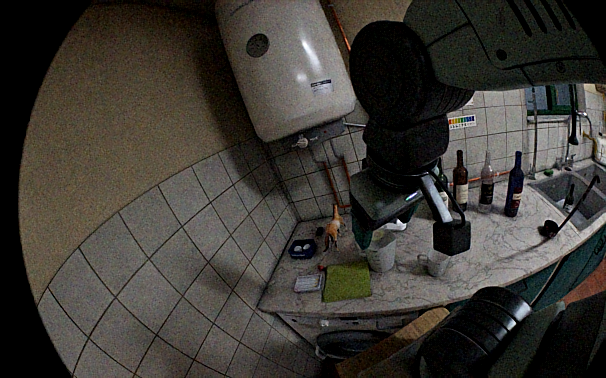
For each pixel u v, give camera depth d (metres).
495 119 0.642
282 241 0.974
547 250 0.336
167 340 0.277
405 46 0.063
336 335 0.679
